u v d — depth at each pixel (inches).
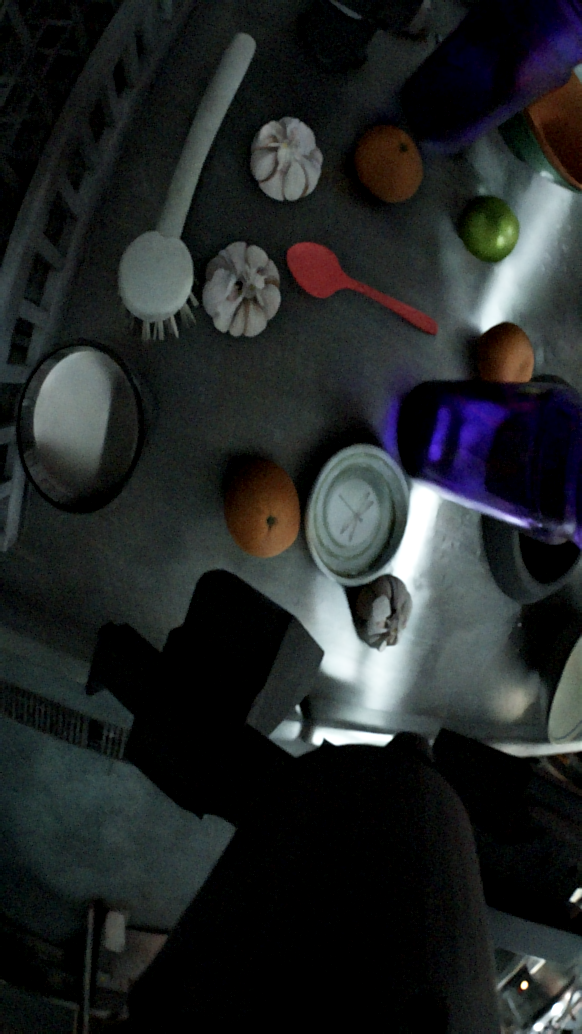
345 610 14.20
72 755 49.61
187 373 11.44
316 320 11.91
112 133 8.45
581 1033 33.56
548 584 15.23
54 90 8.02
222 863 2.12
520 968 50.54
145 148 9.60
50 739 48.38
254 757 3.76
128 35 6.00
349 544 13.30
